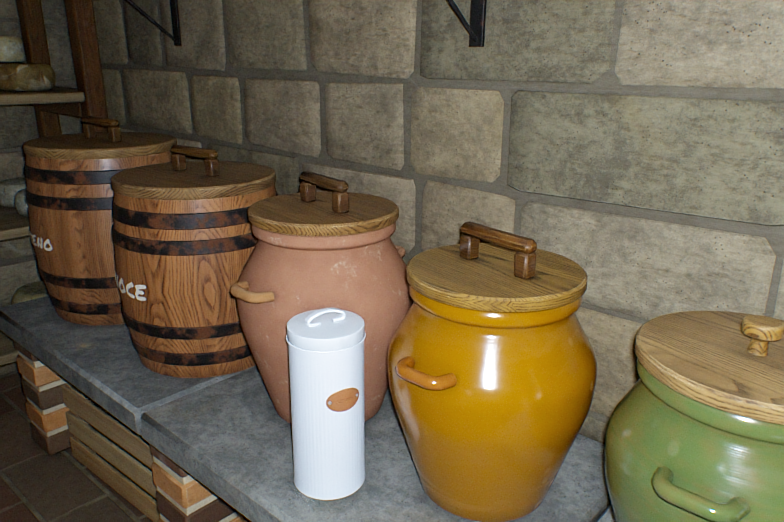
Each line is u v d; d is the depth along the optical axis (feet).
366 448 3.602
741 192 2.910
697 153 2.994
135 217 4.022
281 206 3.645
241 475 3.371
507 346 2.665
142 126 6.415
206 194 3.966
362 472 3.288
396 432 3.755
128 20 6.100
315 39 4.498
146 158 4.961
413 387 2.799
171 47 5.723
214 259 4.072
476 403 2.645
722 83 2.872
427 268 2.927
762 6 2.707
